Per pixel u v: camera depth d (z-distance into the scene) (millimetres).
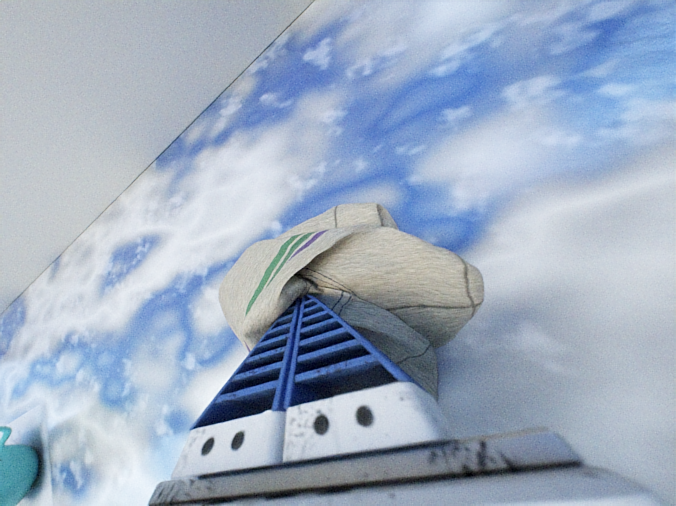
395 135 156
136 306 250
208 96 253
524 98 127
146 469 198
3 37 161
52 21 163
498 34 139
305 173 184
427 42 159
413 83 158
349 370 57
